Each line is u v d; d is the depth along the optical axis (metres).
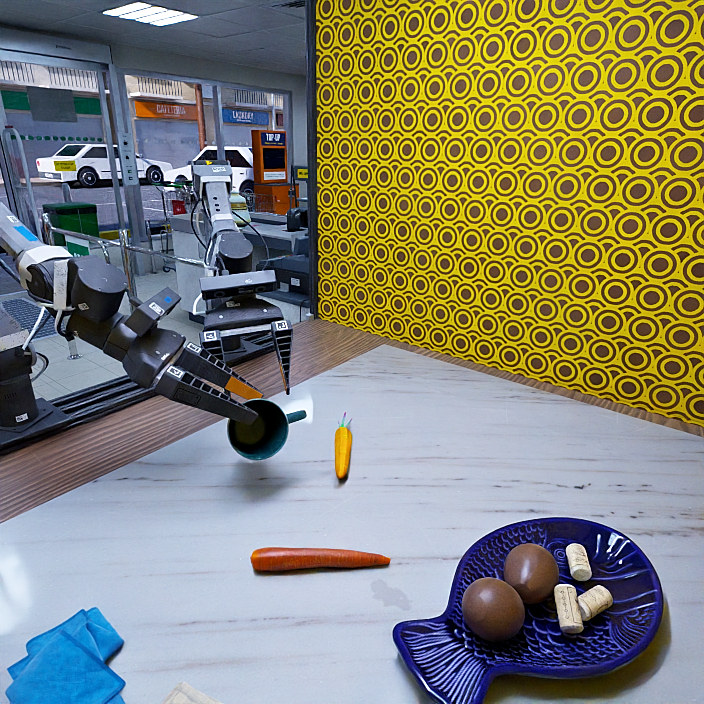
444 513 0.720
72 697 0.459
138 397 1.009
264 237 3.368
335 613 0.561
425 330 1.305
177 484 0.771
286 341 0.848
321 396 1.054
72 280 0.633
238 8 3.724
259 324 0.860
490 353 1.205
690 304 0.919
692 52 0.818
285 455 0.849
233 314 0.846
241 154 11.214
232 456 0.843
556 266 1.050
